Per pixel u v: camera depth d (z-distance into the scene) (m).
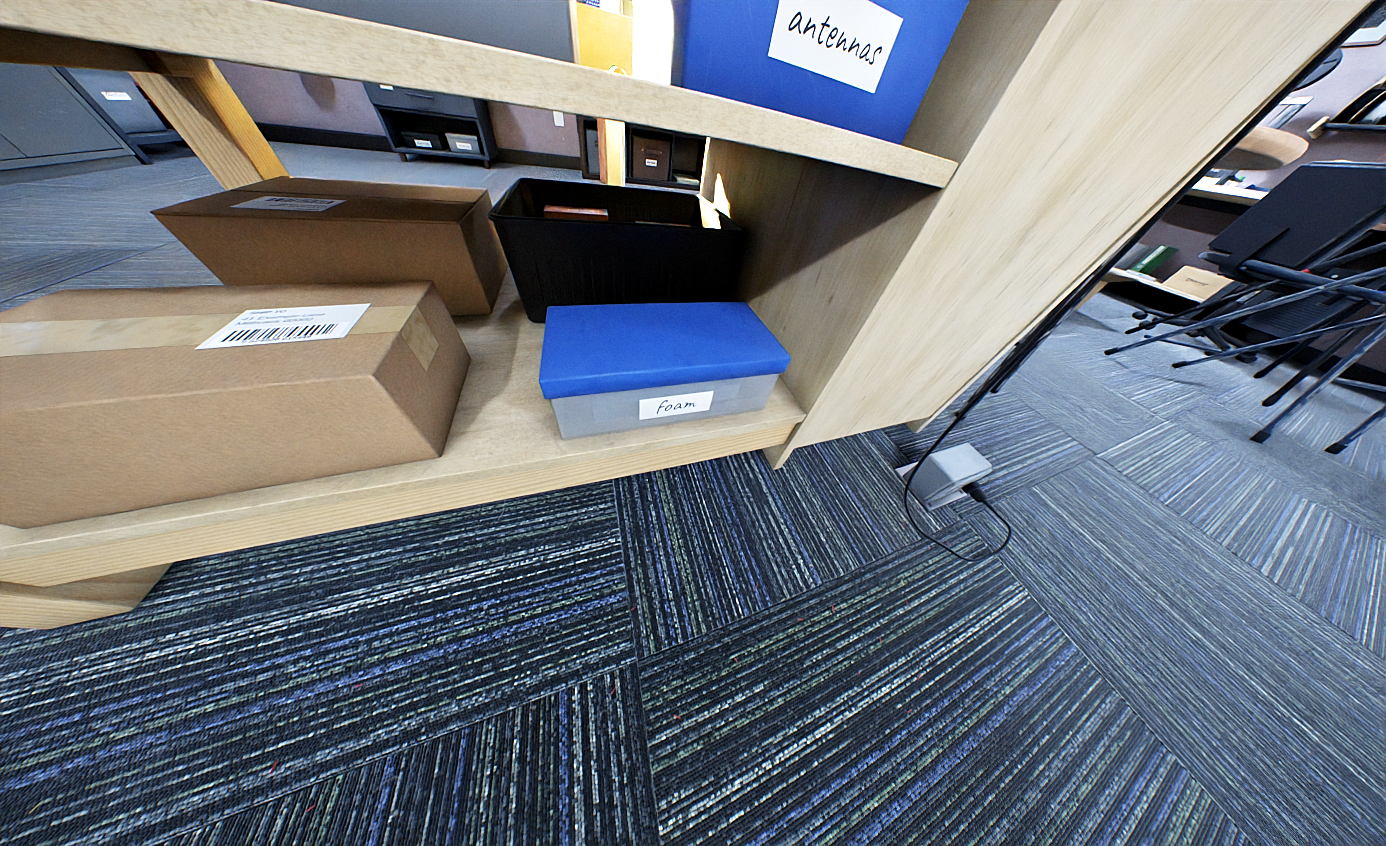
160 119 1.388
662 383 0.308
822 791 0.263
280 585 0.306
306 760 0.230
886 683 0.329
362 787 0.225
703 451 0.415
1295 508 0.674
